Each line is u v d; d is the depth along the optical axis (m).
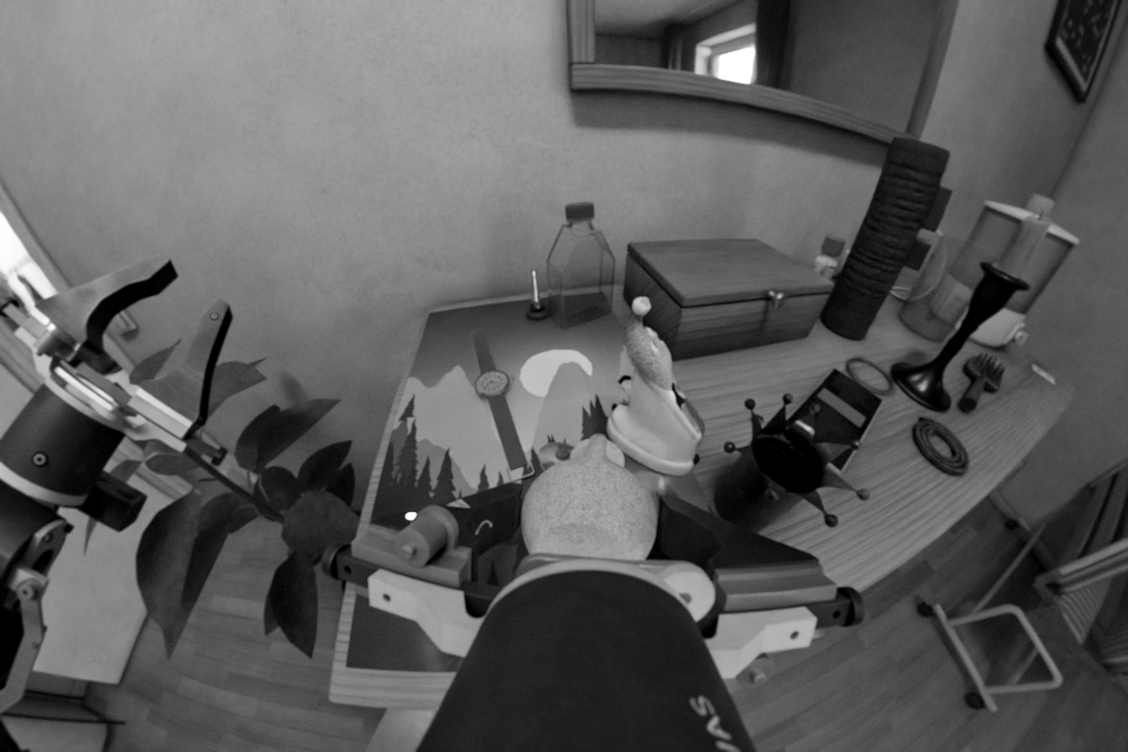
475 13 0.239
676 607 0.051
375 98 0.280
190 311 0.386
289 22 0.193
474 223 0.414
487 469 0.248
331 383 0.562
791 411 0.268
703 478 0.232
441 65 0.272
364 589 0.078
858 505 0.191
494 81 0.296
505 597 0.057
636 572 0.059
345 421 0.644
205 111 0.219
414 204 0.379
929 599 0.578
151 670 0.405
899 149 0.217
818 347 0.353
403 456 0.258
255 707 0.451
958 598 0.539
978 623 0.453
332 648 0.640
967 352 0.325
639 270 0.381
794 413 0.262
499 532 0.136
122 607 0.455
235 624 0.622
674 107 0.339
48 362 0.064
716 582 0.077
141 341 0.386
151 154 0.219
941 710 0.330
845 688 0.481
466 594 0.073
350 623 0.150
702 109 0.341
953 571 0.610
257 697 0.475
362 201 0.360
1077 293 0.410
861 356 0.334
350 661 0.131
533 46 0.274
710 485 0.226
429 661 0.138
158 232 0.286
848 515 0.187
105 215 0.232
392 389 0.600
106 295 0.090
